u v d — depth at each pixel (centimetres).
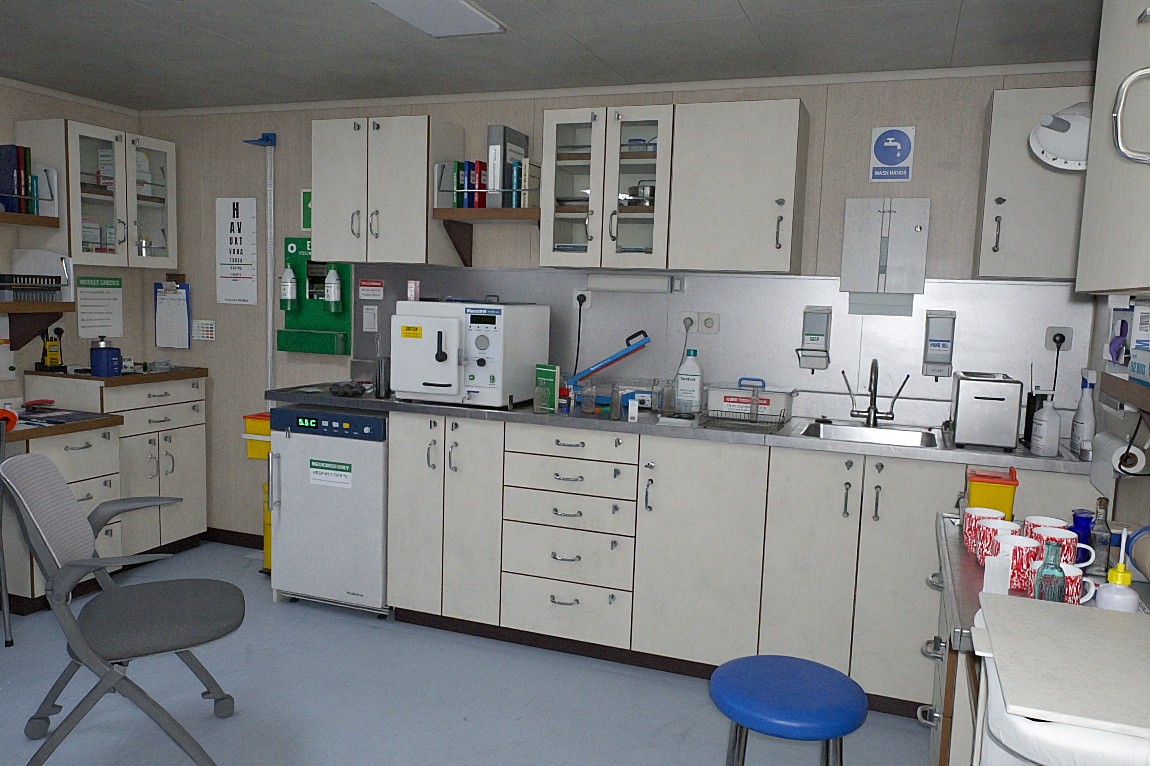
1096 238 123.7
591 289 363.6
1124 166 110.2
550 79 352.1
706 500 300.3
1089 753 99.6
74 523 246.7
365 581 350.9
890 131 323.3
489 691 297.5
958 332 321.4
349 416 346.4
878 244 316.7
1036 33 271.7
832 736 178.4
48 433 343.6
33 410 385.6
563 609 323.3
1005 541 179.7
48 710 257.8
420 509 341.3
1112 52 122.4
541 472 321.4
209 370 447.5
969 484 210.6
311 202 378.3
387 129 361.8
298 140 415.7
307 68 347.5
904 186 323.6
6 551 349.1
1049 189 279.1
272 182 421.6
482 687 300.3
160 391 412.2
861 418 334.2
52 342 400.2
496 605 333.2
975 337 319.5
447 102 385.9
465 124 384.2
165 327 450.1
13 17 291.7
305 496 357.6
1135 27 109.9
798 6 254.2
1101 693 107.2
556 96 367.6
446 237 375.6
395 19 279.6
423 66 338.2
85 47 327.0
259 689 293.3
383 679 303.9
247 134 425.8
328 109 408.3
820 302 337.7
